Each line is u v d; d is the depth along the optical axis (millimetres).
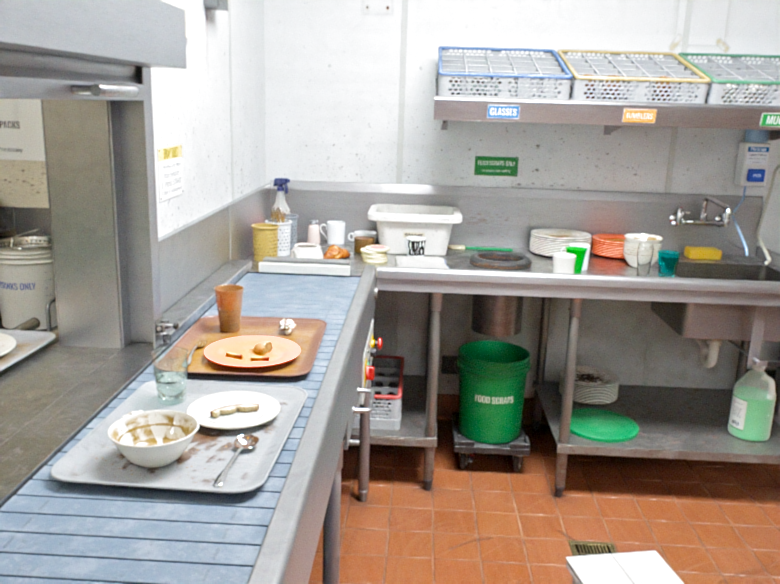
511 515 2873
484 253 3170
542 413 3696
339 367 1708
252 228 3161
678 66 3049
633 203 3421
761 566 2600
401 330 3644
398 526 2775
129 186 1818
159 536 1081
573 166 3419
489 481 3128
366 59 3355
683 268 3274
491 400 3102
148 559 1028
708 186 3410
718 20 3243
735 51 3269
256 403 1531
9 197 3587
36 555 1028
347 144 3447
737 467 3319
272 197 3499
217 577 993
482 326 3089
